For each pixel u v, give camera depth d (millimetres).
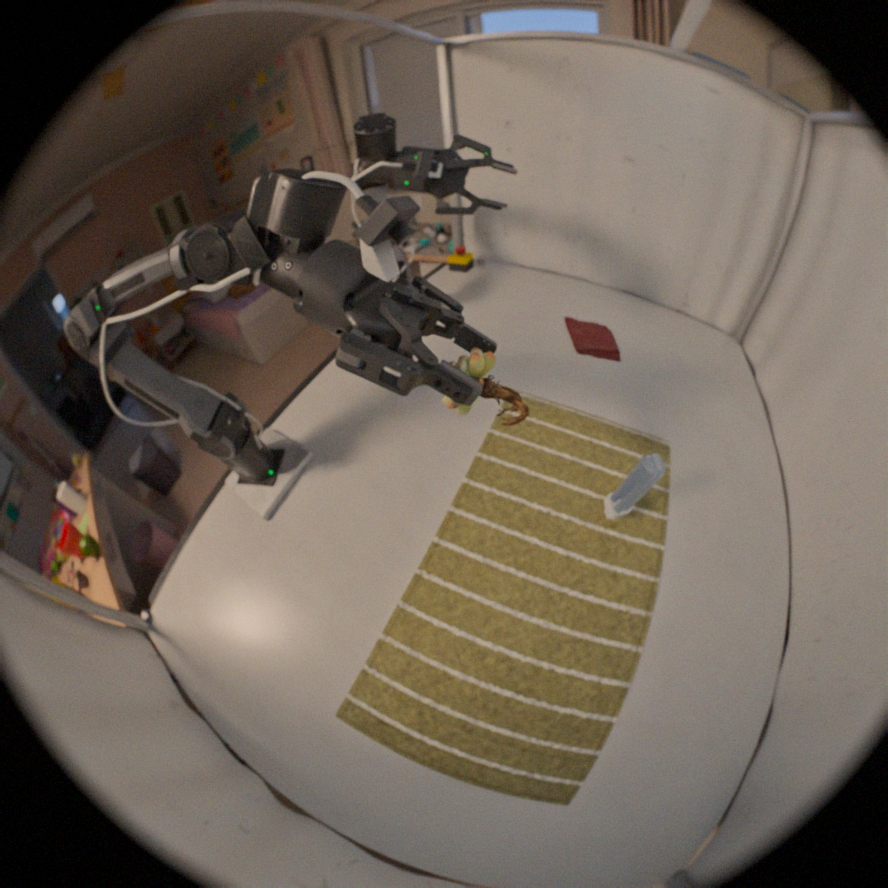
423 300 231
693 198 465
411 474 460
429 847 111
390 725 239
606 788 155
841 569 149
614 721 218
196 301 2195
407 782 188
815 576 204
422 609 335
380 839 115
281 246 178
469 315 728
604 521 389
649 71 223
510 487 433
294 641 305
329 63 652
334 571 370
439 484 448
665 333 674
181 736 123
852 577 118
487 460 464
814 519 255
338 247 185
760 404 507
